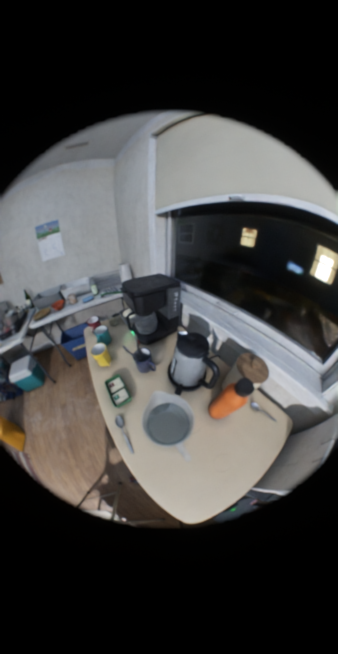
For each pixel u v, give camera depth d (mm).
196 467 242
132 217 912
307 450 121
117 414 385
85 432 733
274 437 271
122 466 561
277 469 163
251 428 327
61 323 1478
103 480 416
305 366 332
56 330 1466
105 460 574
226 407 289
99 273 1511
